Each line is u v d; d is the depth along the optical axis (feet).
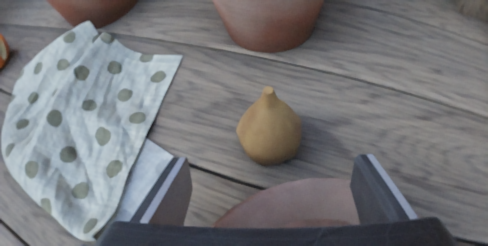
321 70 0.747
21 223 0.557
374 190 0.329
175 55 0.807
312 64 0.752
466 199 0.511
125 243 0.209
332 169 0.586
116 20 0.961
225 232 0.221
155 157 0.627
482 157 0.557
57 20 1.045
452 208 0.506
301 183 0.483
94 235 0.531
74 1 0.792
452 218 0.494
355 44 0.786
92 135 0.651
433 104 0.652
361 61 0.747
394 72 0.719
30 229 0.549
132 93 0.740
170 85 0.749
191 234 0.220
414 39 0.789
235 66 0.766
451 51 0.755
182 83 0.749
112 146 0.649
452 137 0.596
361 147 0.607
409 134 0.613
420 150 0.588
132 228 0.225
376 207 0.317
